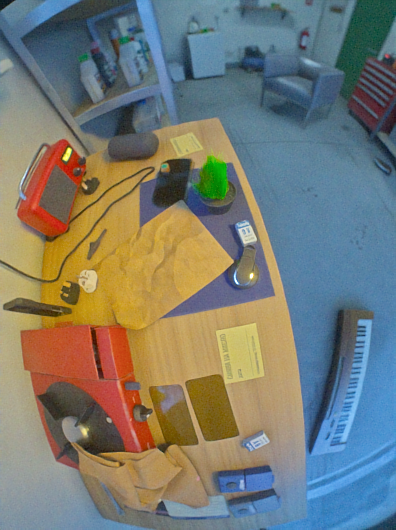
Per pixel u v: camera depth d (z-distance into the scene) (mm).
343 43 1111
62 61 340
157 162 441
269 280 335
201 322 331
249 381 295
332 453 779
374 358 954
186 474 223
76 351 246
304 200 1325
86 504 186
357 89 1251
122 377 260
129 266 368
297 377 287
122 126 1027
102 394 237
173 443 267
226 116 1700
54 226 354
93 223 410
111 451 203
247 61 1937
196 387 299
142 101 643
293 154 1467
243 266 326
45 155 315
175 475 227
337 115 1679
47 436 208
